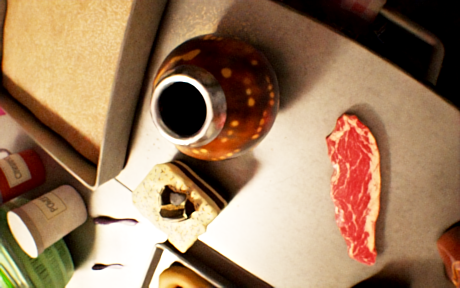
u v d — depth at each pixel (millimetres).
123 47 211
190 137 158
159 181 242
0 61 342
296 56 205
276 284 288
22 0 287
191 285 303
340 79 198
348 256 243
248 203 266
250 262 291
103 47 255
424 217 203
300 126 223
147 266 332
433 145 184
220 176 268
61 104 310
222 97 152
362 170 204
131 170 314
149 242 346
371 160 199
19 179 355
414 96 180
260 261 285
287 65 210
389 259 227
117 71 221
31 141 394
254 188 258
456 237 182
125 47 213
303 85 211
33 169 379
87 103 287
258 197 260
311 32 195
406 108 185
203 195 238
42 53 296
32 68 314
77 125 306
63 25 267
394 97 186
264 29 207
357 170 206
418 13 371
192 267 298
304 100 214
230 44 166
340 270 251
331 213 236
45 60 298
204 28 225
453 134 175
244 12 208
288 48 205
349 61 191
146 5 206
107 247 395
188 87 230
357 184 208
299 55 204
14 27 309
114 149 277
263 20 205
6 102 341
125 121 271
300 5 333
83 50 267
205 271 306
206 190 249
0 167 334
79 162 311
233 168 260
